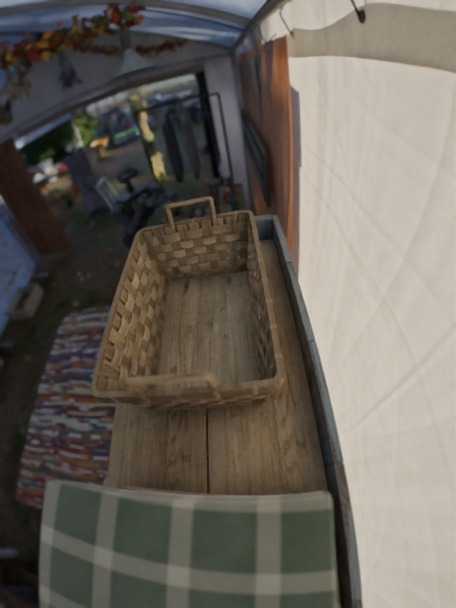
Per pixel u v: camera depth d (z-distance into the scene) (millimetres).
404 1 113
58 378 2292
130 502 178
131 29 1429
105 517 169
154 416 422
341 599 202
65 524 162
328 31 284
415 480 266
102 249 3631
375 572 331
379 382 397
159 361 486
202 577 135
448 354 220
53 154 6980
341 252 505
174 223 523
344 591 197
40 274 3504
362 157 328
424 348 266
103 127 9886
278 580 128
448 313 219
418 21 111
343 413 604
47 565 132
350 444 553
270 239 683
